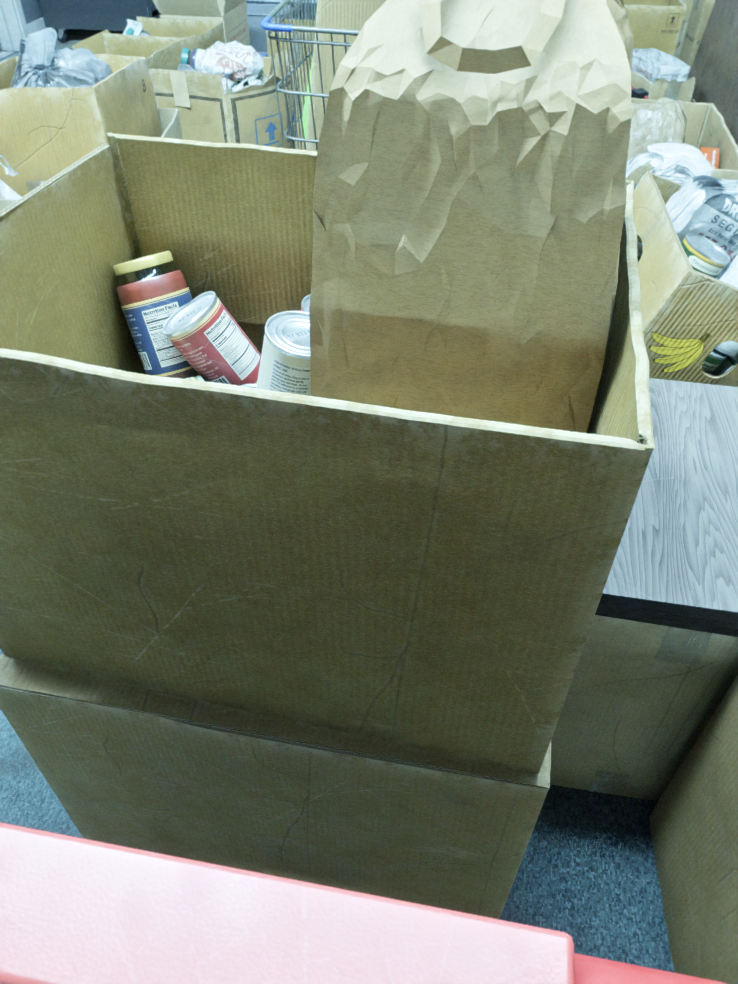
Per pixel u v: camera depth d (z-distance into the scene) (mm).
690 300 1110
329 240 573
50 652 771
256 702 741
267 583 597
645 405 461
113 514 580
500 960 152
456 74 489
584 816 1140
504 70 474
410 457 472
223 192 847
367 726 723
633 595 816
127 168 851
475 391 626
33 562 661
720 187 1281
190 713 756
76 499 579
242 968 150
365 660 643
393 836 841
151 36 2655
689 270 1083
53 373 495
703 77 2649
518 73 481
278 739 740
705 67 2644
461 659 610
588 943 1012
